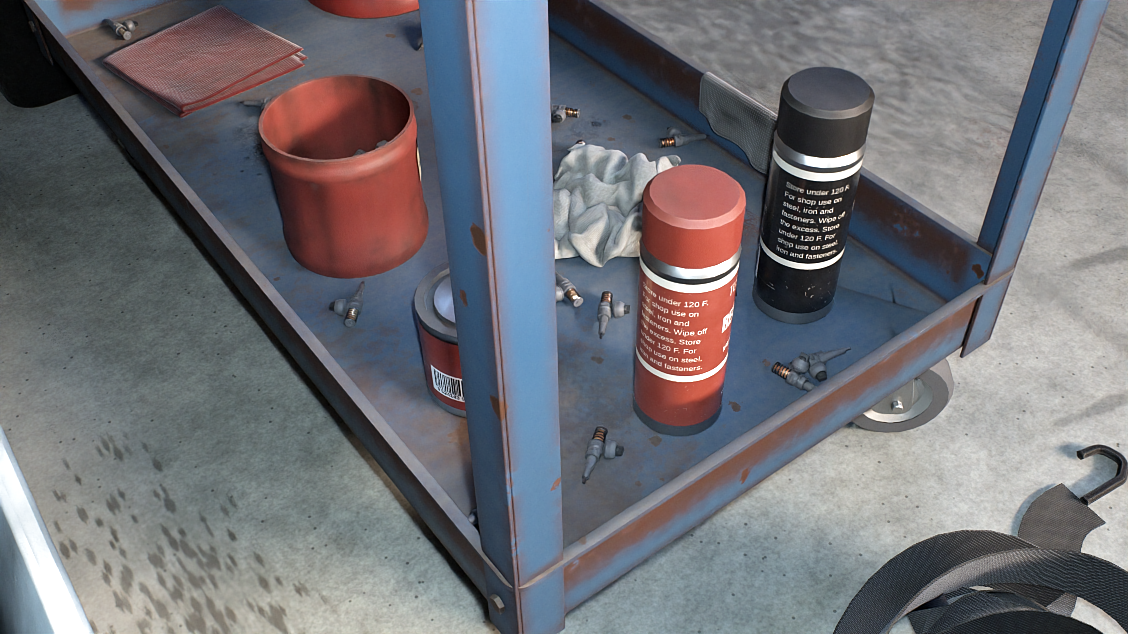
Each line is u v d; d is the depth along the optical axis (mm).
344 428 1007
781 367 844
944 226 872
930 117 1344
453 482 784
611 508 766
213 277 1154
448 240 494
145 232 1207
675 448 803
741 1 1550
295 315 809
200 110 1119
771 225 843
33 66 1342
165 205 1240
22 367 1066
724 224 678
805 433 781
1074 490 948
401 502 947
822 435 802
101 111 1094
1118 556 901
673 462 794
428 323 775
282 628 862
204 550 915
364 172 866
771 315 893
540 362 533
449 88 426
